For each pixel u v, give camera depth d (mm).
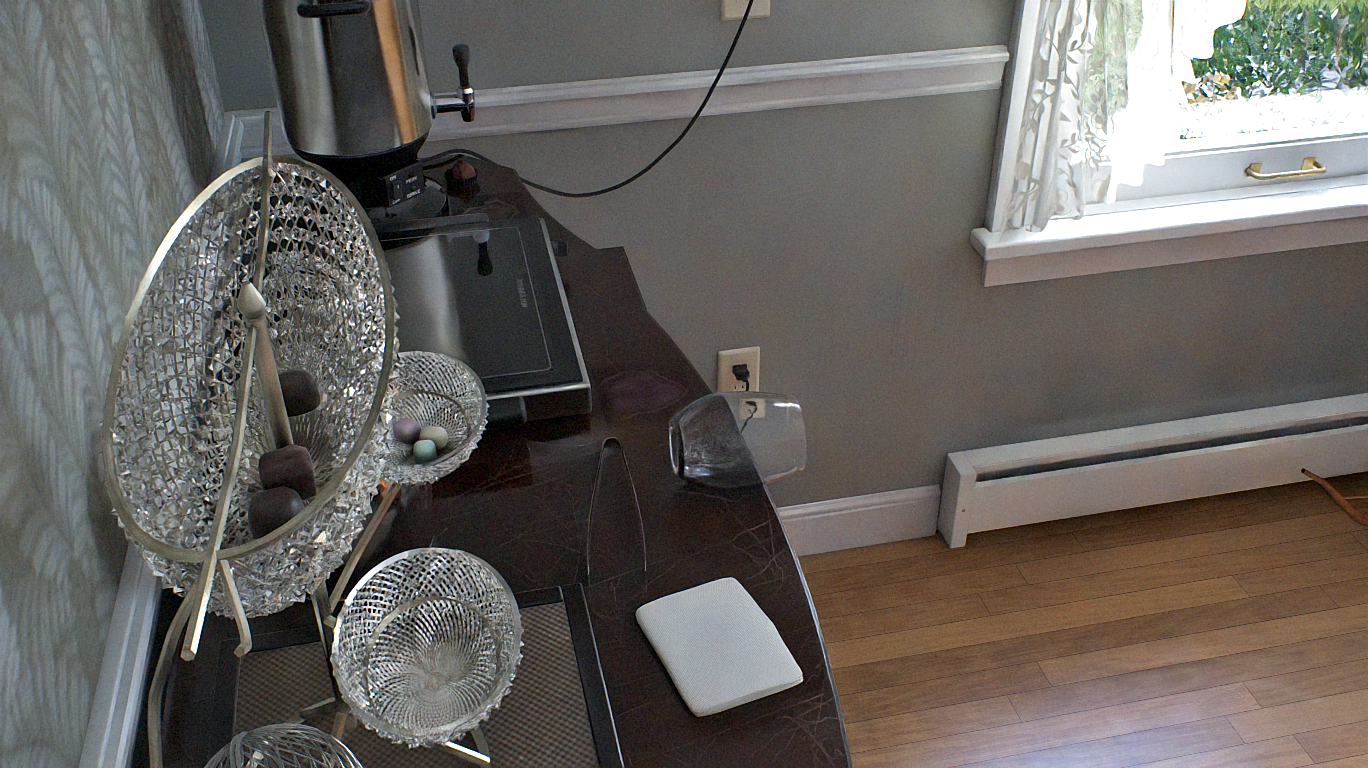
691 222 1881
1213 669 2055
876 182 1911
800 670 881
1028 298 2095
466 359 1143
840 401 2130
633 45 1713
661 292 1937
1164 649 2093
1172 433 2269
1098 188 1856
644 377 1198
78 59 974
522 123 1734
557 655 897
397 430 787
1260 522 2357
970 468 2189
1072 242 1971
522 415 1084
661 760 825
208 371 1319
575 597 942
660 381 1192
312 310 748
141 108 1166
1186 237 2076
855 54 1789
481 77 1692
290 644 906
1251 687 2022
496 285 1255
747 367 2042
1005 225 1980
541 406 1117
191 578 471
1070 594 2203
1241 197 2074
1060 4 1679
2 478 706
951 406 2189
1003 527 2270
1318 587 2211
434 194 1485
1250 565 2260
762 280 1964
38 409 780
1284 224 2041
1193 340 2225
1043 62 1730
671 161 1820
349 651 619
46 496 774
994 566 2264
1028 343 2148
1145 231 1989
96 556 858
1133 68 1756
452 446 784
